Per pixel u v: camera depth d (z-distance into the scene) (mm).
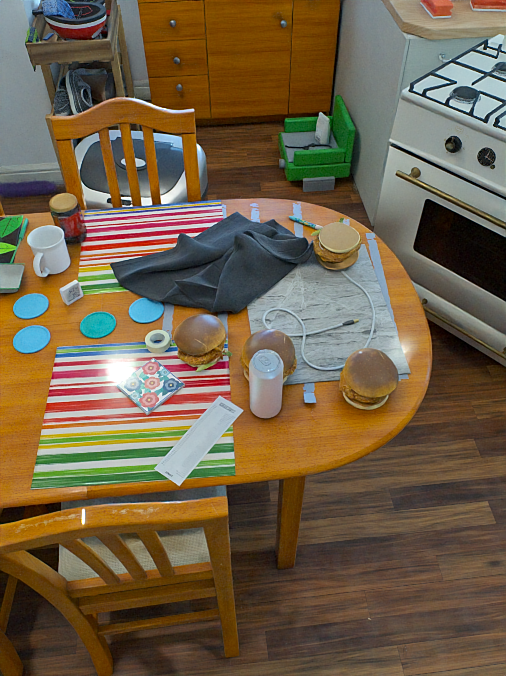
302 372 1297
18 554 951
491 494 1909
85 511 804
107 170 1668
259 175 3088
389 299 1447
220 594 1337
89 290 1472
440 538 1815
